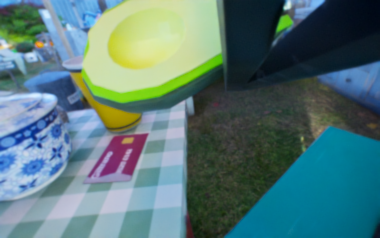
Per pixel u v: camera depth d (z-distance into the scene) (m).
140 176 0.194
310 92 1.935
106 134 0.276
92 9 11.652
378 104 1.427
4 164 0.155
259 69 0.072
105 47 0.091
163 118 0.297
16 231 0.157
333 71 0.052
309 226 0.221
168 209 0.158
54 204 0.176
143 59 0.105
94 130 0.290
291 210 0.241
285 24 0.081
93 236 0.145
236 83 0.069
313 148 0.333
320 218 0.228
